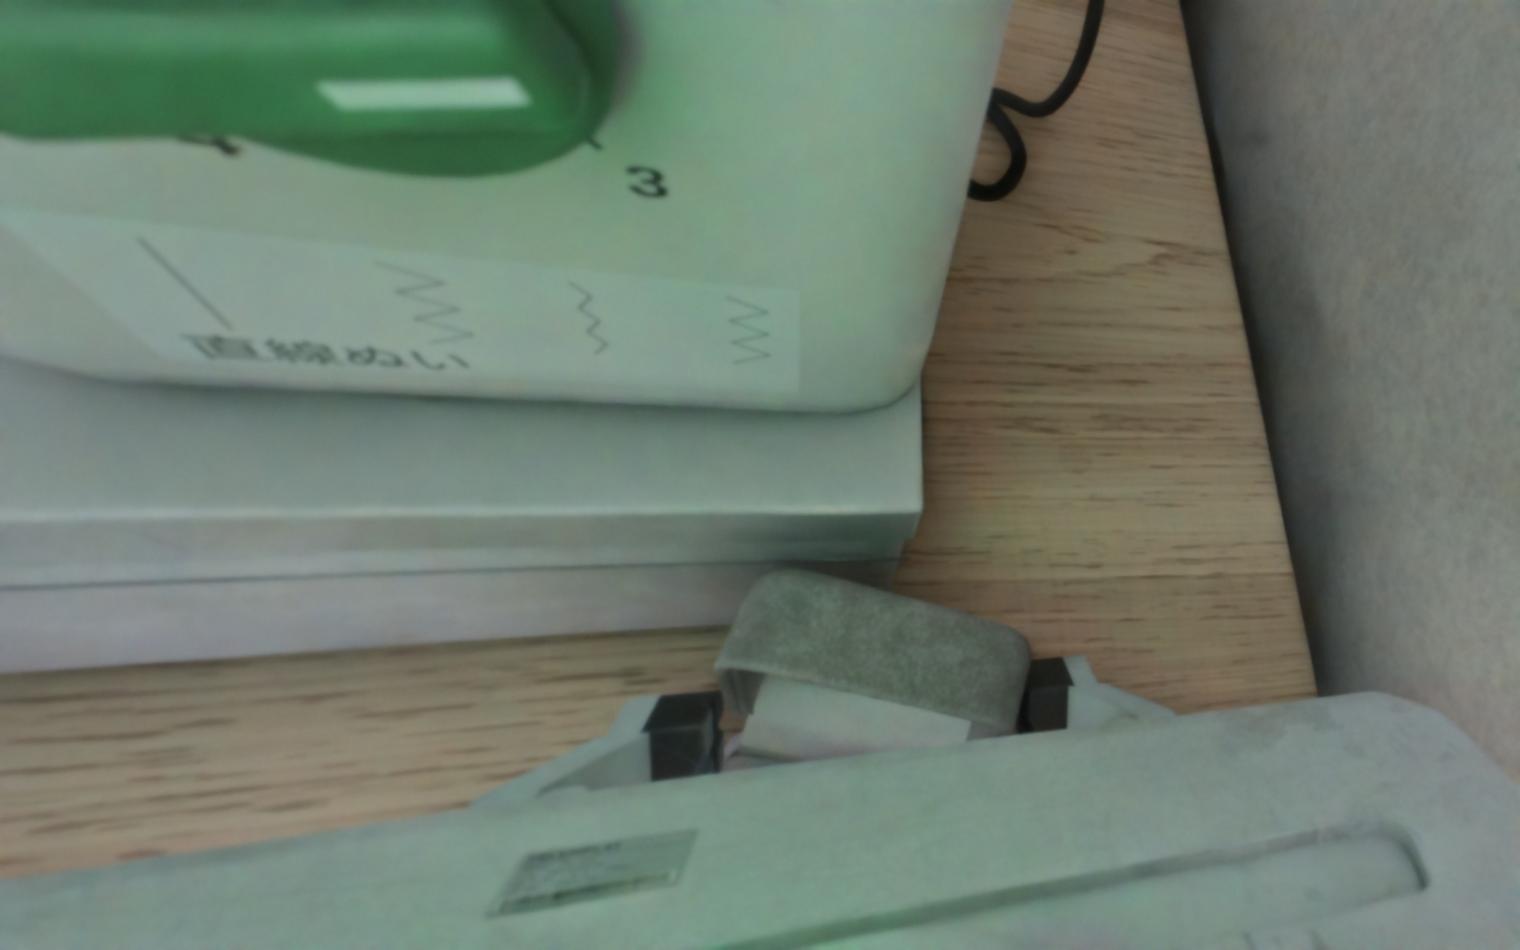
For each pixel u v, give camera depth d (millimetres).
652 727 153
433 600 163
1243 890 115
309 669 184
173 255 101
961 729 199
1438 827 127
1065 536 266
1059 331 299
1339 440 312
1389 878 119
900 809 121
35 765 165
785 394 147
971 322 286
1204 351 322
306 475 130
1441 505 261
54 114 67
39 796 164
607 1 80
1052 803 125
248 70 65
